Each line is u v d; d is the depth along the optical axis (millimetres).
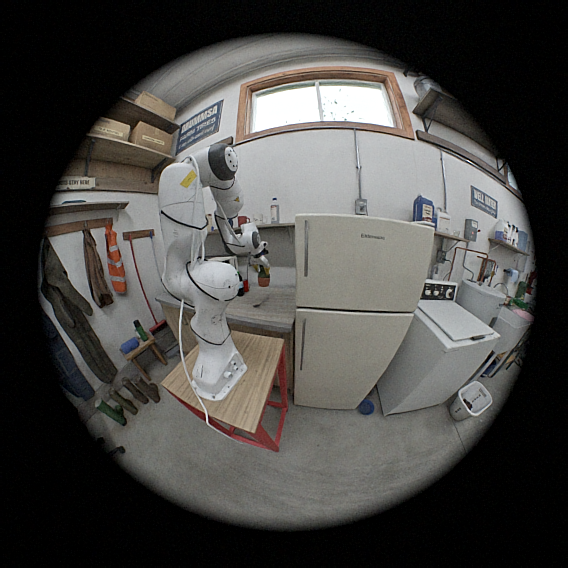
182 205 199
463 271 732
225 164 231
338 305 497
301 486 290
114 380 569
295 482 319
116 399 370
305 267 433
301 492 250
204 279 249
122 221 769
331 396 741
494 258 505
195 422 650
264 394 323
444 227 610
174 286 263
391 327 472
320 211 973
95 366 398
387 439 476
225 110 711
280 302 935
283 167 899
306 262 427
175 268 255
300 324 568
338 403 767
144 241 1092
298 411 858
